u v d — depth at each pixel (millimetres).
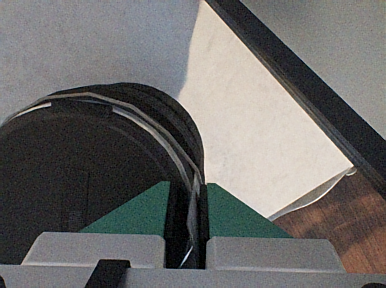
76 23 228
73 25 228
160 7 231
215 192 103
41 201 113
